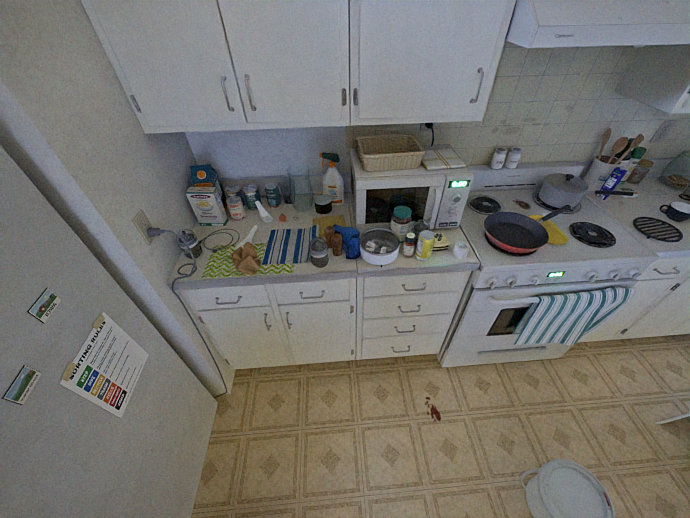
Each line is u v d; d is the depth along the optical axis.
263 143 1.434
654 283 1.444
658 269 1.369
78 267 0.819
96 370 0.856
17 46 0.643
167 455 1.172
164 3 0.825
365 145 1.307
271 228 1.392
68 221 0.848
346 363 1.860
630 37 0.863
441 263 1.214
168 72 0.936
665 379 1.769
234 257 1.190
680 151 1.639
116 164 0.919
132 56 0.901
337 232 1.293
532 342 1.539
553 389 1.733
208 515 1.340
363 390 1.738
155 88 0.964
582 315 1.377
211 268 1.199
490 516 1.329
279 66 0.949
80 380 0.802
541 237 1.275
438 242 1.247
